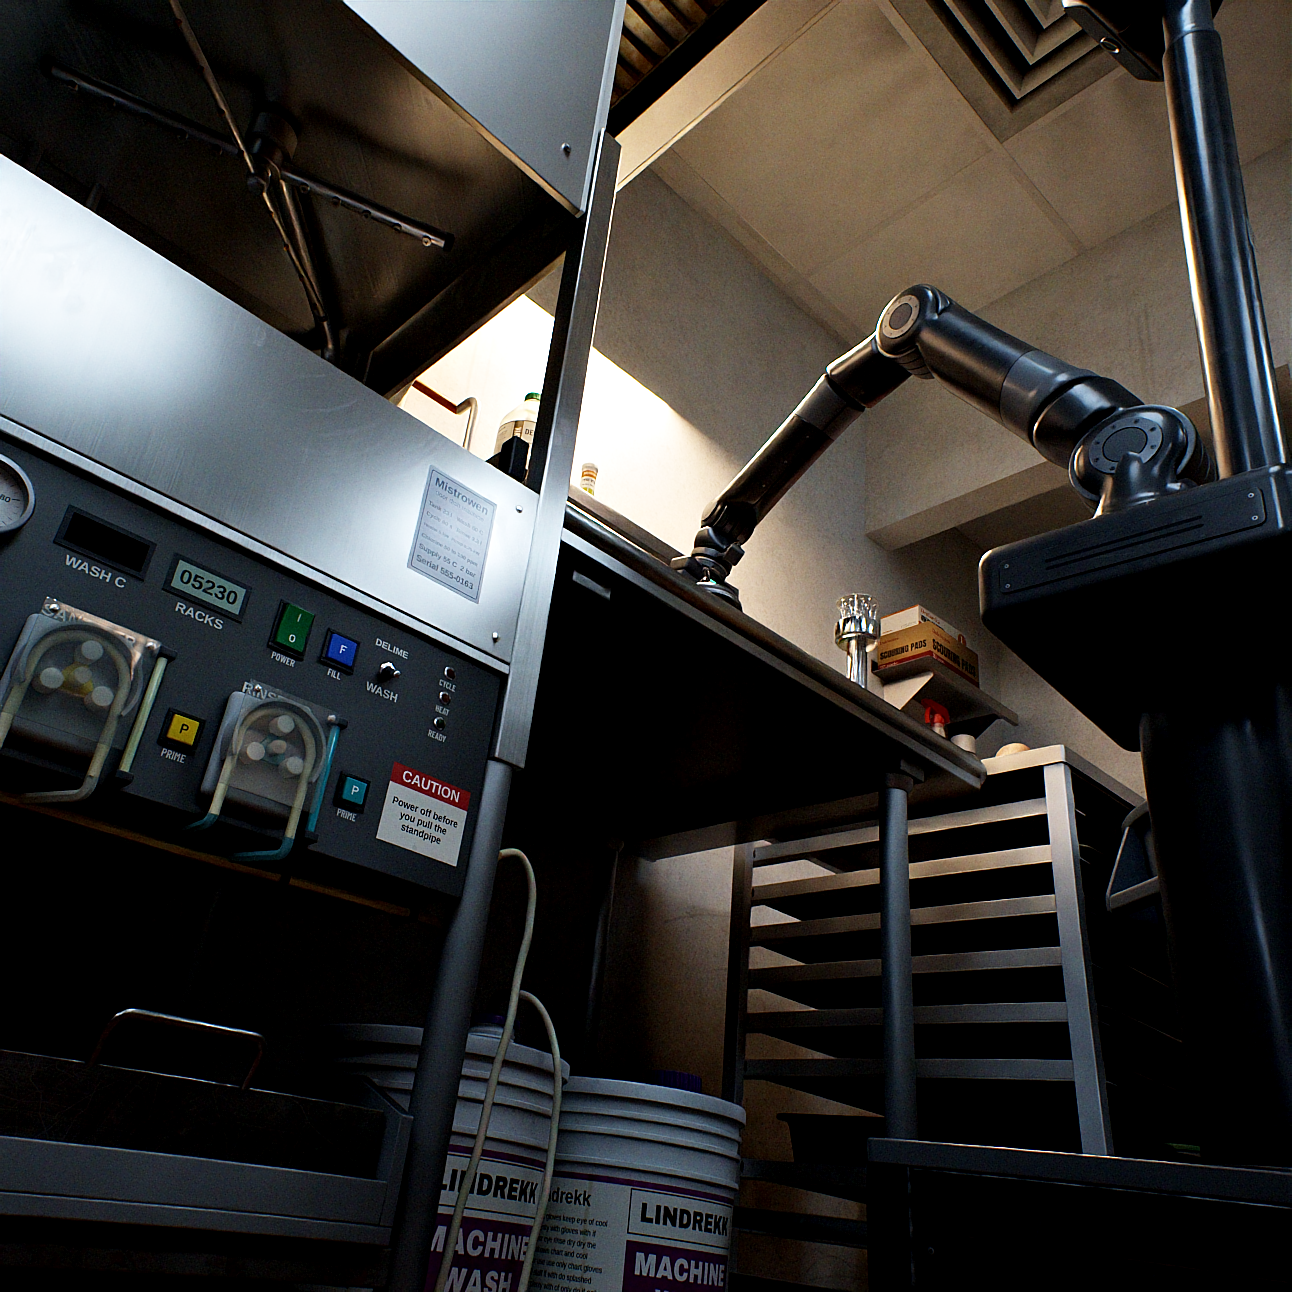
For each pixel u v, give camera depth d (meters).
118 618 0.846
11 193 0.881
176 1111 0.787
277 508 0.959
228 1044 1.625
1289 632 0.975
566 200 1.371
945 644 3.069
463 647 1.057
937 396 3.305
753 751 1.697
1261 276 2.695
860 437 3.436
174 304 0.948
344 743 0.946
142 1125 0.771
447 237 1.523
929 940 1.966
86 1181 0.726
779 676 1.464
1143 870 1.589
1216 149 1.140
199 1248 0.773
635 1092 1.368
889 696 3.098
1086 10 1.313
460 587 1.074
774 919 2.527
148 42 1.414
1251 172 2.839
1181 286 2.844
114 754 0.816
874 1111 2.159
